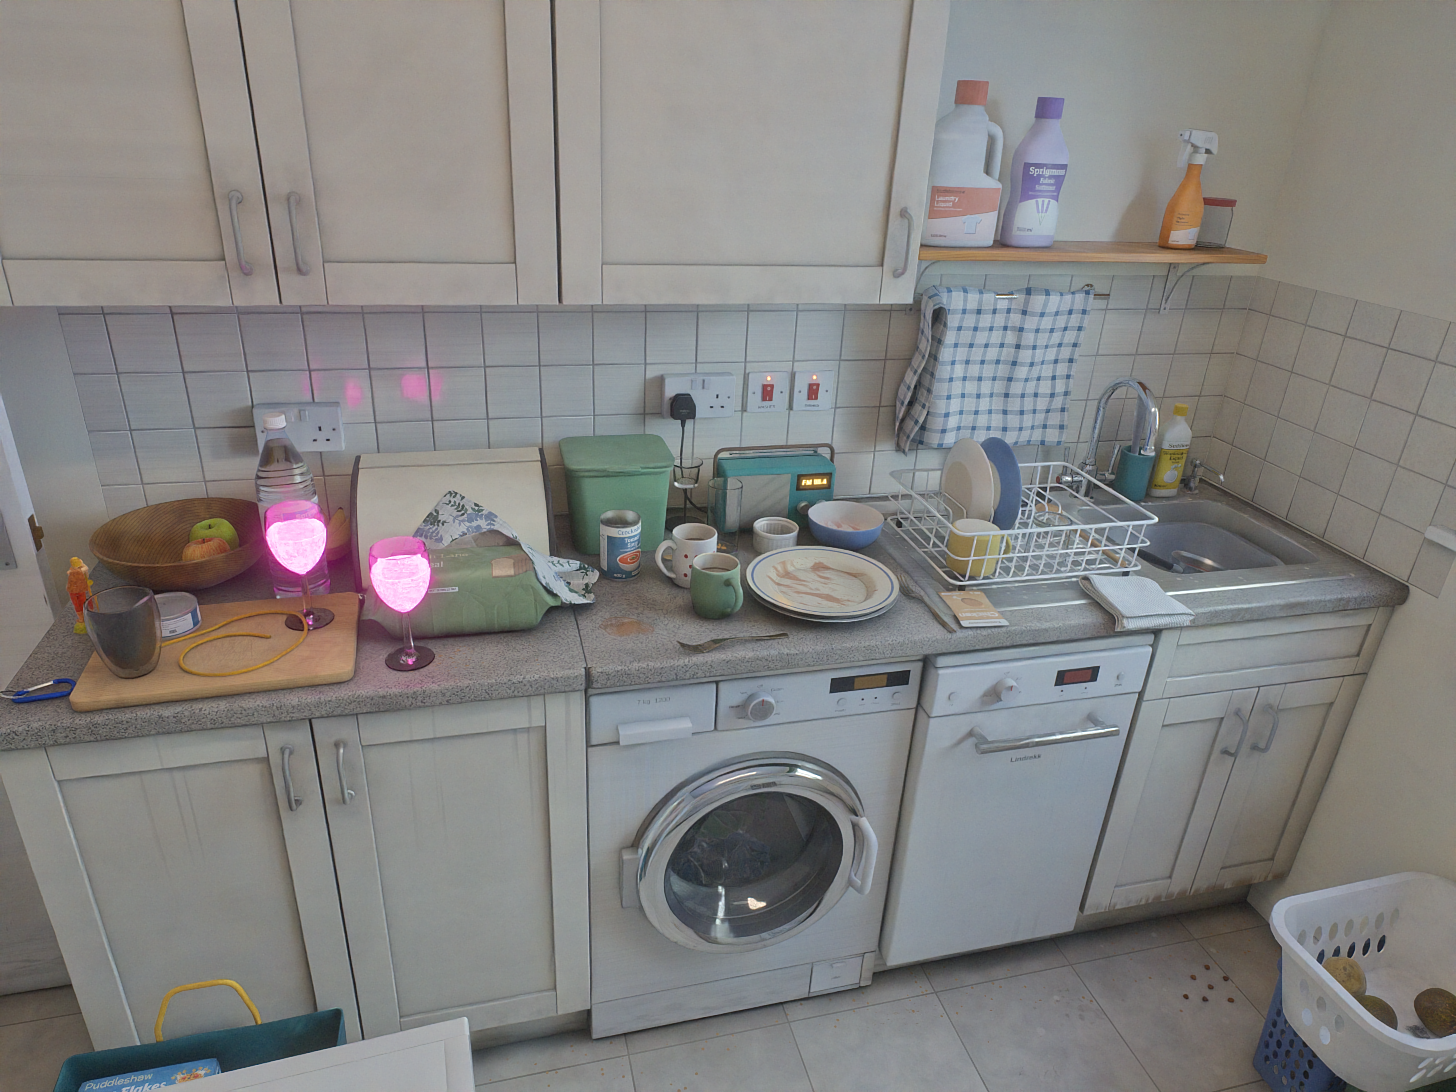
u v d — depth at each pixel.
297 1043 1.553
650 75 1.376
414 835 1.516
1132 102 1.909
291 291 1.368
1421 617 1.832
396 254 1.389
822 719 1.673
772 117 1.444
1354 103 1.896
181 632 1.430
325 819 1.455
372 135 1.317
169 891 1.444
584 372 1.854
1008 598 1.716
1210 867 2.086
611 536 1.670
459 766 1.483
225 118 1.260
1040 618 1.658
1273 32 1.923
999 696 1.680
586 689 1.519
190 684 1.322
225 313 1.650
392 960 1.613
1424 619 1.826
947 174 1.740
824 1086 1.819
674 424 1.948
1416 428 1.817
